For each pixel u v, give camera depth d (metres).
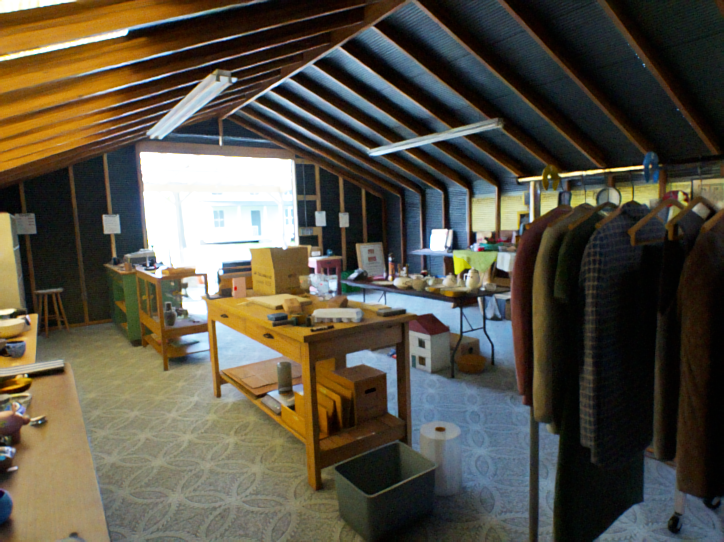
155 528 2.180
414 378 4.096
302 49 4.622
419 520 2.162
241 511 2.286
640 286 1.158
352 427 2.699
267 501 2.360
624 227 1.206
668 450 1.064
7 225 4.920
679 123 4.736
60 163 6.030
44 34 1.956
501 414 3.290
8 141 3.809
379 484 2.376
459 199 8.233
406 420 2.782
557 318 1.281
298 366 3.751
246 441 3.022
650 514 2.151
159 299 4.485
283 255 3.487
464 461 2.676
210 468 2.702
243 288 3.584
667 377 1.043
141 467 2.742
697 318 0.959
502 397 3.596
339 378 2.809
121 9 2.114
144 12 2.169
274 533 2.114
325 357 2.440
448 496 2.346
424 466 2.270
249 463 2.742
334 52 5.220
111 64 2.629
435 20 4.056
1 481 1.268
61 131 4.013
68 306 6.807
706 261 0.942
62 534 1.037
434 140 6.006
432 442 2.328
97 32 2.066
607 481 1.385
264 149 8.298
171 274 4.618
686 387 0.991
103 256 7.023
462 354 4.434
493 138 6.184
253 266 3.741
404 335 2.720
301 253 3.581
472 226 8.038
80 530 1.049
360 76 5.577
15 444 1.487
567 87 4.666
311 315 2.591
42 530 1.053
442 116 5.794
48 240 6.610
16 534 1.043
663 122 4.799
